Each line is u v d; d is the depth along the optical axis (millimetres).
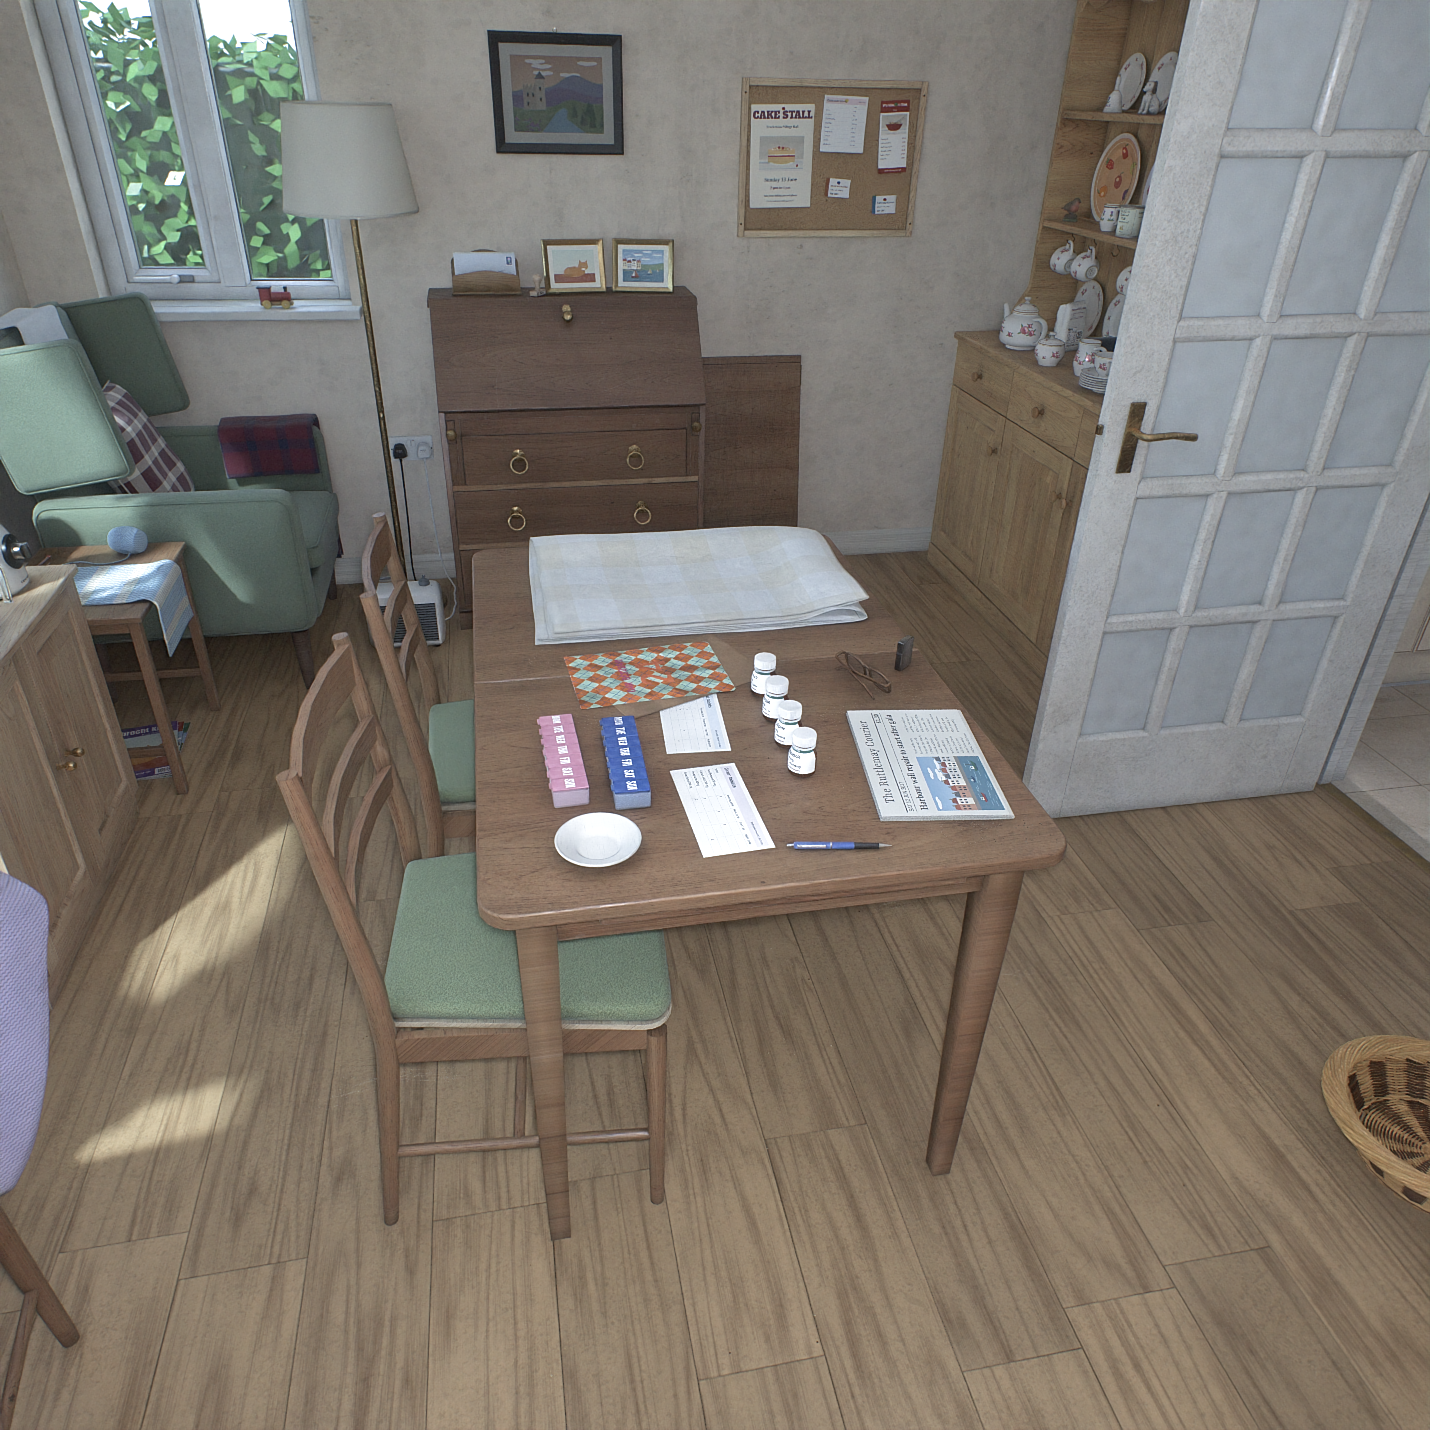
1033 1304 1659
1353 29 1907
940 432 4090
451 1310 1631
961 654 3544
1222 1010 2195
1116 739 2651
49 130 3085
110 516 2848
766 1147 1891
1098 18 3346
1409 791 2900
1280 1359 1599
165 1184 1806
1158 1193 1830
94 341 3237
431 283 3477
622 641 1935
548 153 3339
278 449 3448
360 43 3120
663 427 3413
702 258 3600
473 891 1758
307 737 1419
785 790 1538
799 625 2000
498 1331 1606
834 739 1661
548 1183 1652
